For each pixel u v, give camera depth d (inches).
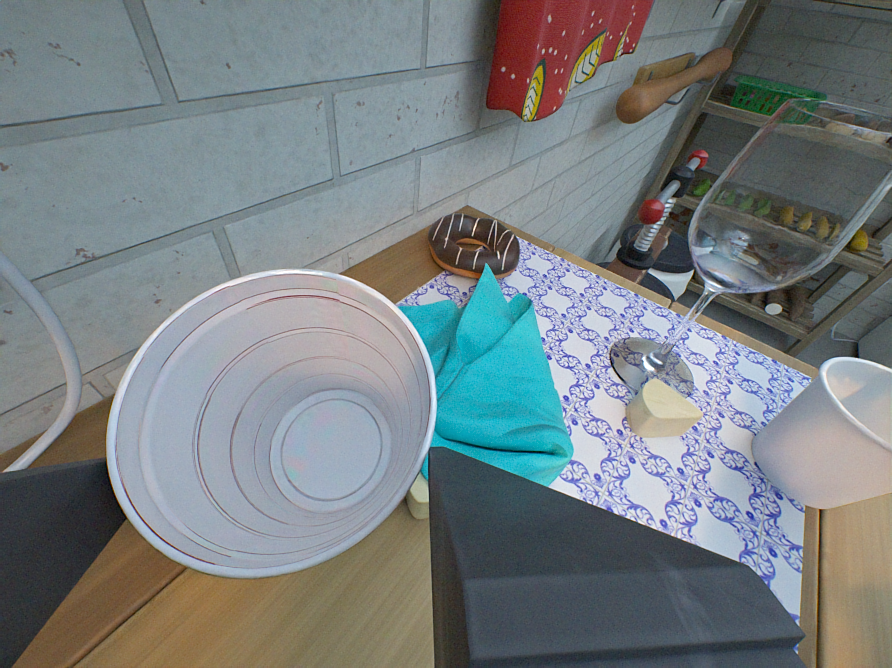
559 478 10.28
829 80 58.06
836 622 8.59
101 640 7.19
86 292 9.09
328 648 7.36
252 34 9.09
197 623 7.42
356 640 7.49
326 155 12.46
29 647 6.93
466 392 10.80
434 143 16.49
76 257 8.60
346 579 8.18
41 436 9.15
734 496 10.45
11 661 2.90
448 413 9.75
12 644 2.91
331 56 10.90
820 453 9.45
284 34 9.64
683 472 10.80
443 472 2.93
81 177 7.97
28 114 6.96
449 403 10.16
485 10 14.83
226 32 8.67
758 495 10.55
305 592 7.95
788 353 66.29
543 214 32.96
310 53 10.39
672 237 57.32
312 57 10.48
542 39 14.92
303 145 11.62
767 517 10.12
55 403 9.80
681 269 51.64
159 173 9.03
